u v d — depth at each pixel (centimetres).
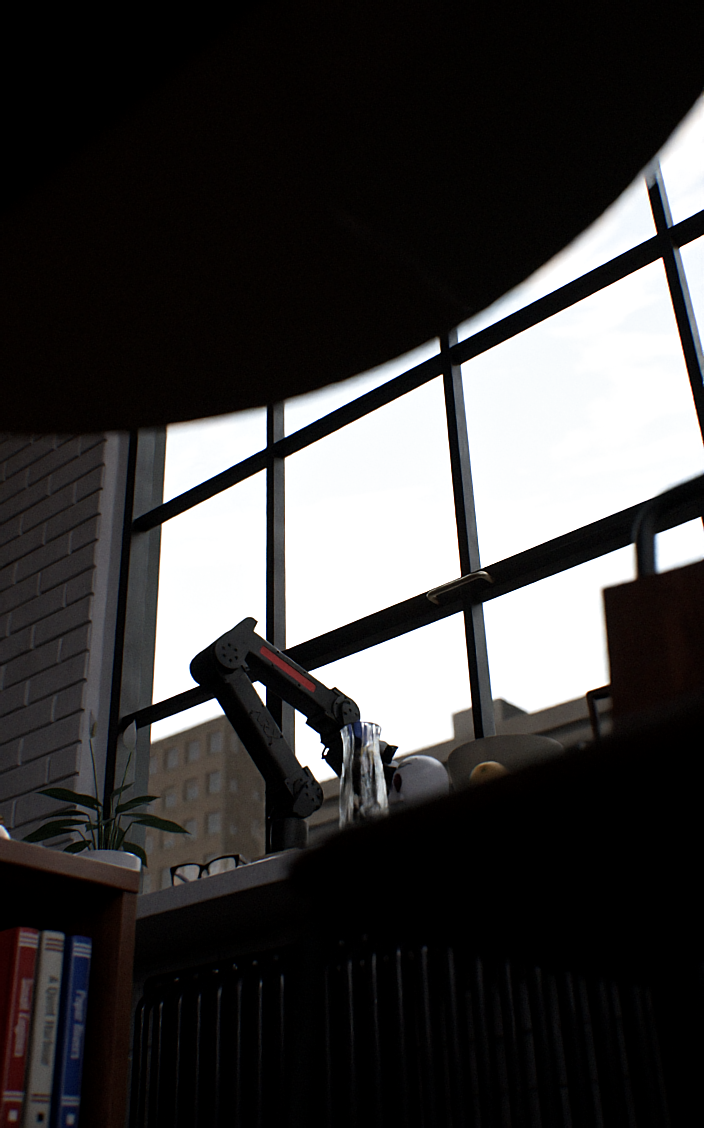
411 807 59.3
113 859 219.7
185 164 55.4
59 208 57.4
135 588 289.2
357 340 66.6
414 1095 169.3
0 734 285.1
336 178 56.4
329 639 236.8
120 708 271.8
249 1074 189.4
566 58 51.2
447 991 162.6
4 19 47.4
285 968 184.3
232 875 186.2
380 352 67.5
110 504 297.5
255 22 49.1
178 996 195.7
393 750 195.2
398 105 53.0
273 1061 177.9
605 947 78.5
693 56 51.3
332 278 62.2
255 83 51.7
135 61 49.3
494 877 60.1
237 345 66.5
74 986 147.6
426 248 60.6
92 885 152.2
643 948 78.6
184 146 54.5
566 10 49.2
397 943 171.9
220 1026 187.7
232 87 51.8
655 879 64.6
